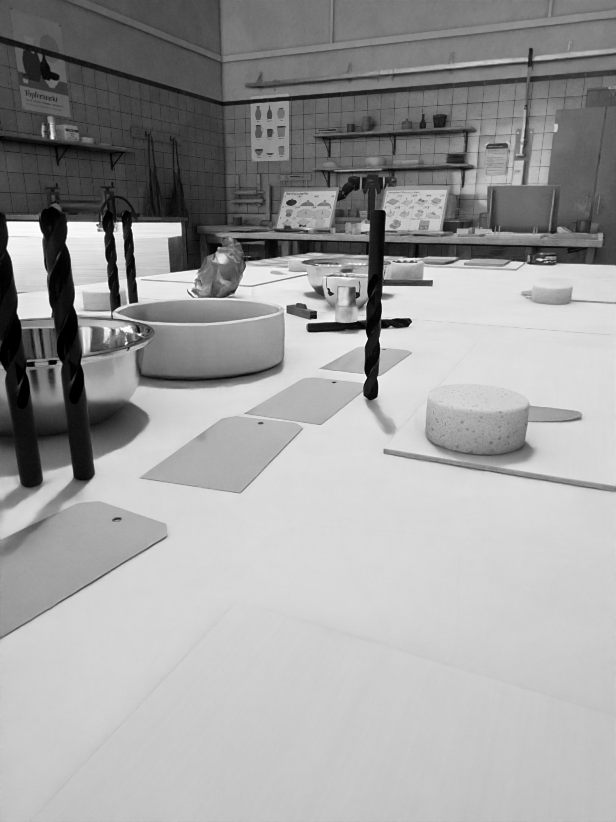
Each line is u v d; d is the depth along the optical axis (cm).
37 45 481.5
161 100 620.4
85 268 368.0
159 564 26.7
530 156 594.6
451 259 185.6
